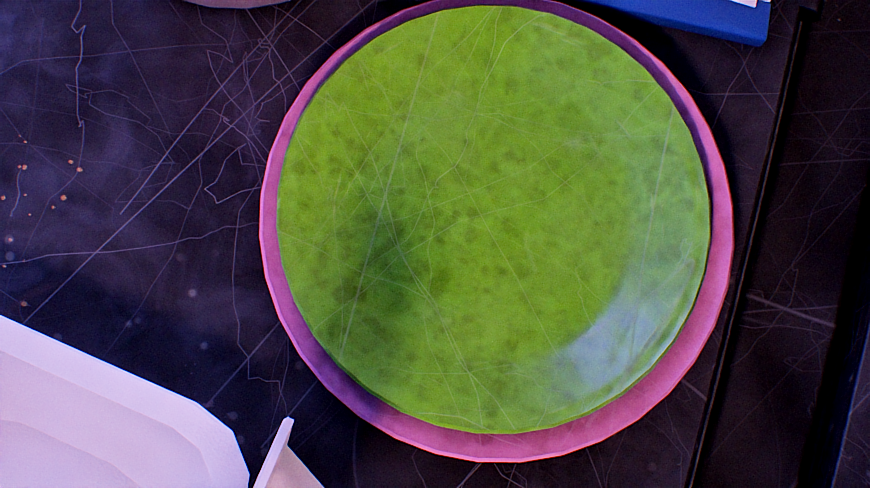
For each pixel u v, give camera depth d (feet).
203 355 1.672
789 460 1.781
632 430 1.684
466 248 1.653
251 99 1.726
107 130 1.710
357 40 1.679
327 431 1.665
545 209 1.665
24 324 1.666
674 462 1.681
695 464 1.774
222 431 1.538
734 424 1.785
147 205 1.697
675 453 1.683
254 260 1.693
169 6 1.739
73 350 1.544
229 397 1.665
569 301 1.649
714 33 1.758
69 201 1.693
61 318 1.669
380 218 1.653
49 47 1.723
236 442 1.539
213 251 1.692
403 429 1.609
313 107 1.635
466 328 1.637
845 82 1.869
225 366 1.671
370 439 1.666
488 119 1.679
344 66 1.644
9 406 1.626
